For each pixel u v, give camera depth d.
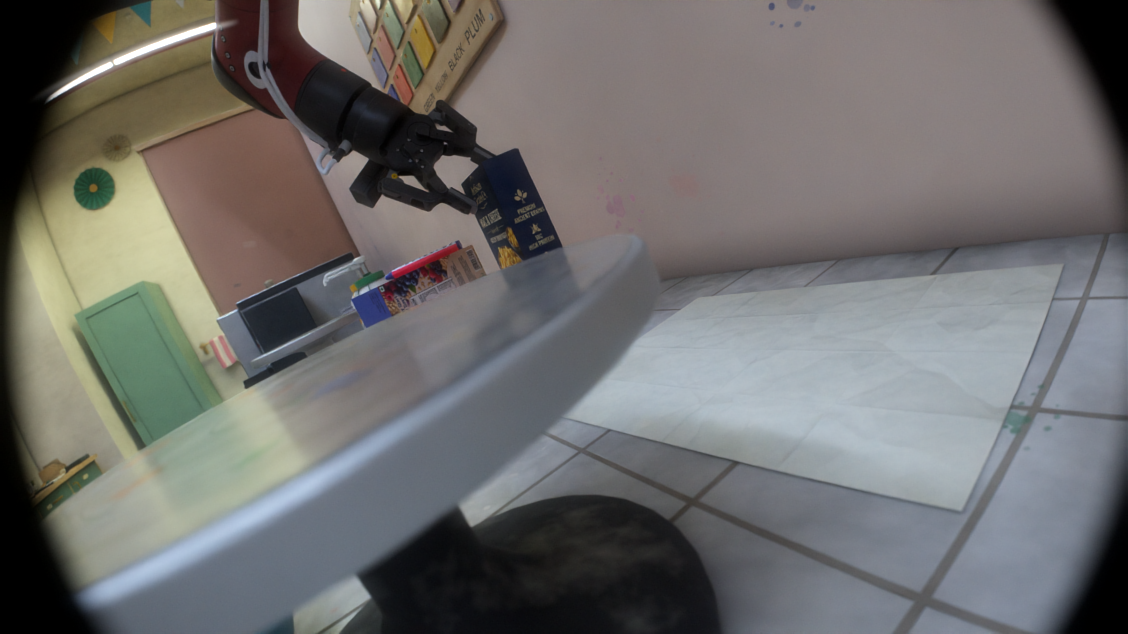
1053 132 0.260
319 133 0.544
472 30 0.713
